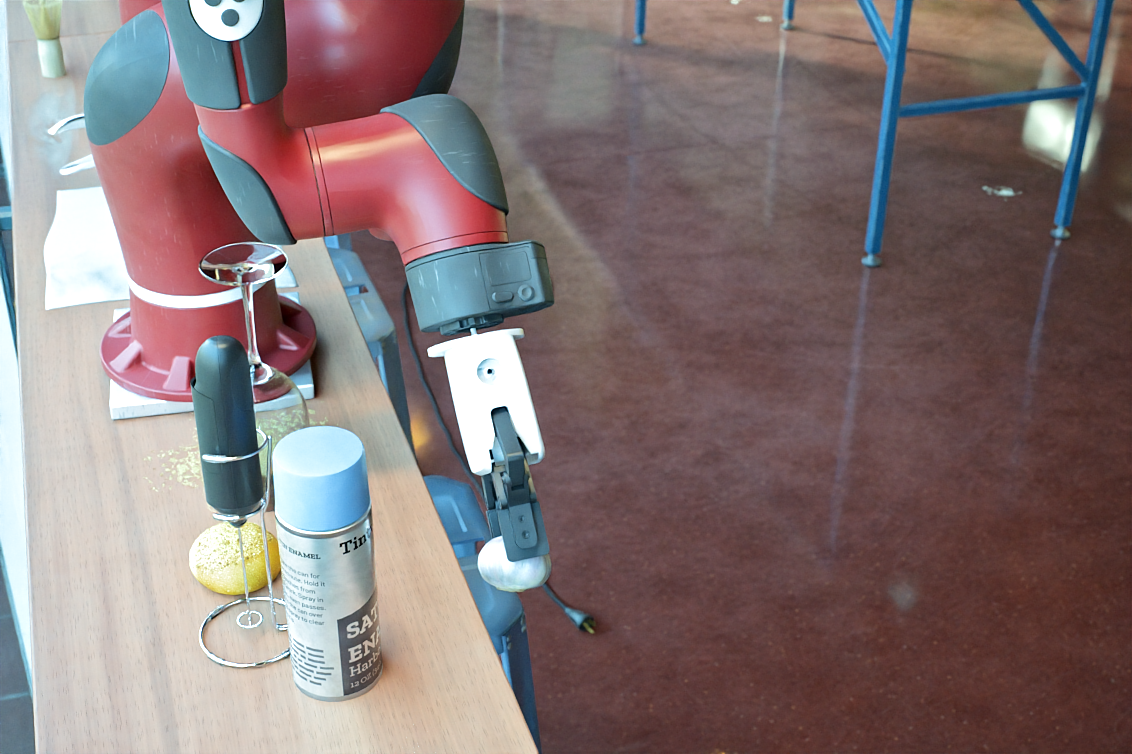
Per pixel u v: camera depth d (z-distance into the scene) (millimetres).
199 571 1235
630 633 2800
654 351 3644
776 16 5692
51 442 1420
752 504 3135
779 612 2852
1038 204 4343
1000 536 3049
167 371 1472
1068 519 3098
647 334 3711
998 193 4403
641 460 3264
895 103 3785
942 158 4608
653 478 3209
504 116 4858
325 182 1154
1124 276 3981
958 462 3265
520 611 1698
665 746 2562
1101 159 4613
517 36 5487
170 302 1437
